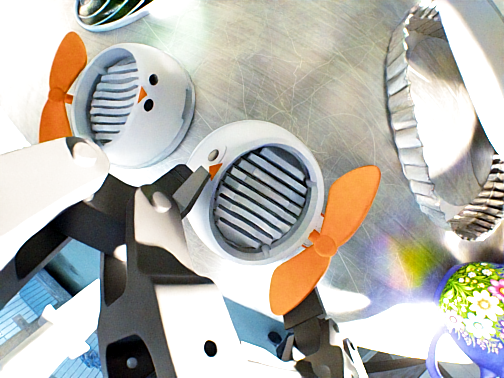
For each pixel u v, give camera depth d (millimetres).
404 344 137
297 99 108
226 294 124
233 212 107
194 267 121
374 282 124
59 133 76
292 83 107
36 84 102
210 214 91
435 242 121
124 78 90
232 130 90
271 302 84
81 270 1107
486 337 52
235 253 94
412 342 137
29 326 576
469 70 74
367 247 120
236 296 124
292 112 109
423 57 101
